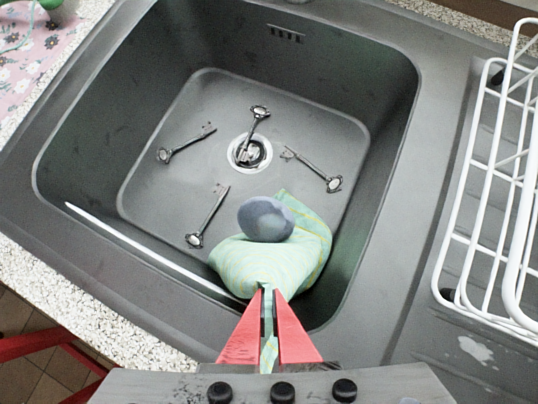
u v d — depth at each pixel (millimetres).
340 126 490
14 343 453
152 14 380
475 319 225
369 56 362
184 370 245
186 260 394
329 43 372
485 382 230
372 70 381
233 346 104
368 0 350
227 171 477
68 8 362
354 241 312
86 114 353
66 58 353
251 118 502
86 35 357
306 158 477
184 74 513
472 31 336
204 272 372
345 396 59
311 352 99
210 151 488
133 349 251
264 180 470
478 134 299
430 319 251
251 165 477
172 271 292
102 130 390
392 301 251
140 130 468
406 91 351
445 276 260
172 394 62
